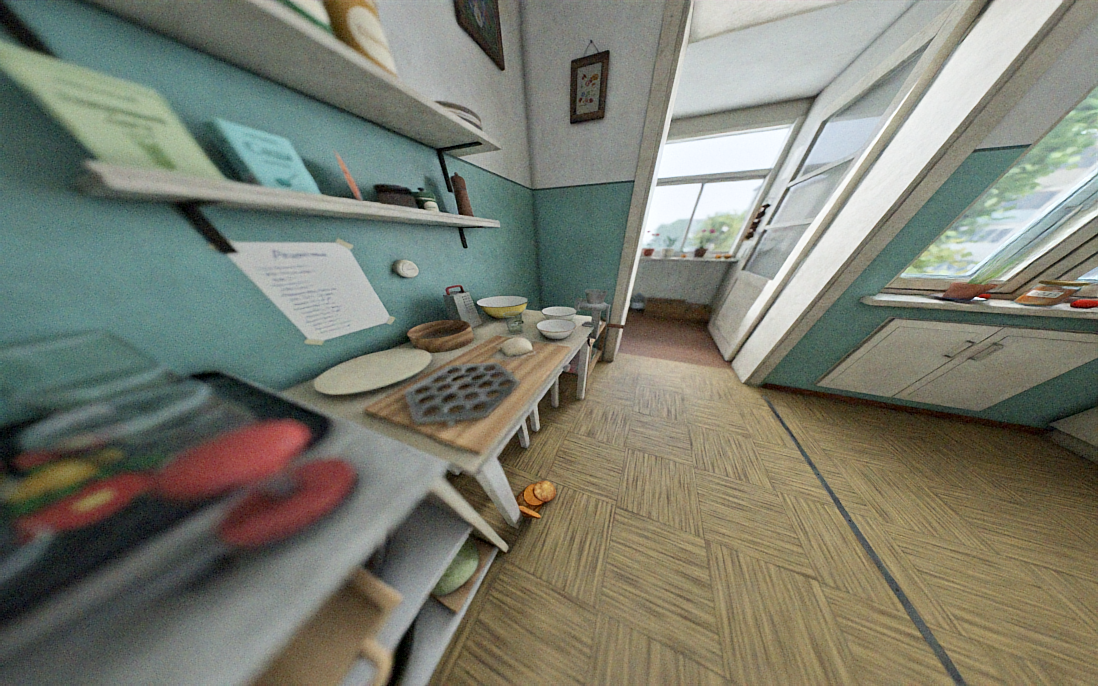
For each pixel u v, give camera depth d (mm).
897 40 1106
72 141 290
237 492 225
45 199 285
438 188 753
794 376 1394
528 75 973
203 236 390
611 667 512
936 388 1154
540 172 1183
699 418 1243
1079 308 832
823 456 1020
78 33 279
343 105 489
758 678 499
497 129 917
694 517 793
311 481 205
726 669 510
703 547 715
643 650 534
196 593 160
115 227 326
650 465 979
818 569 666
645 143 971
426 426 401
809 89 1664
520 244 1279
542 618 579
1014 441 1097
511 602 605
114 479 234
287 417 319
